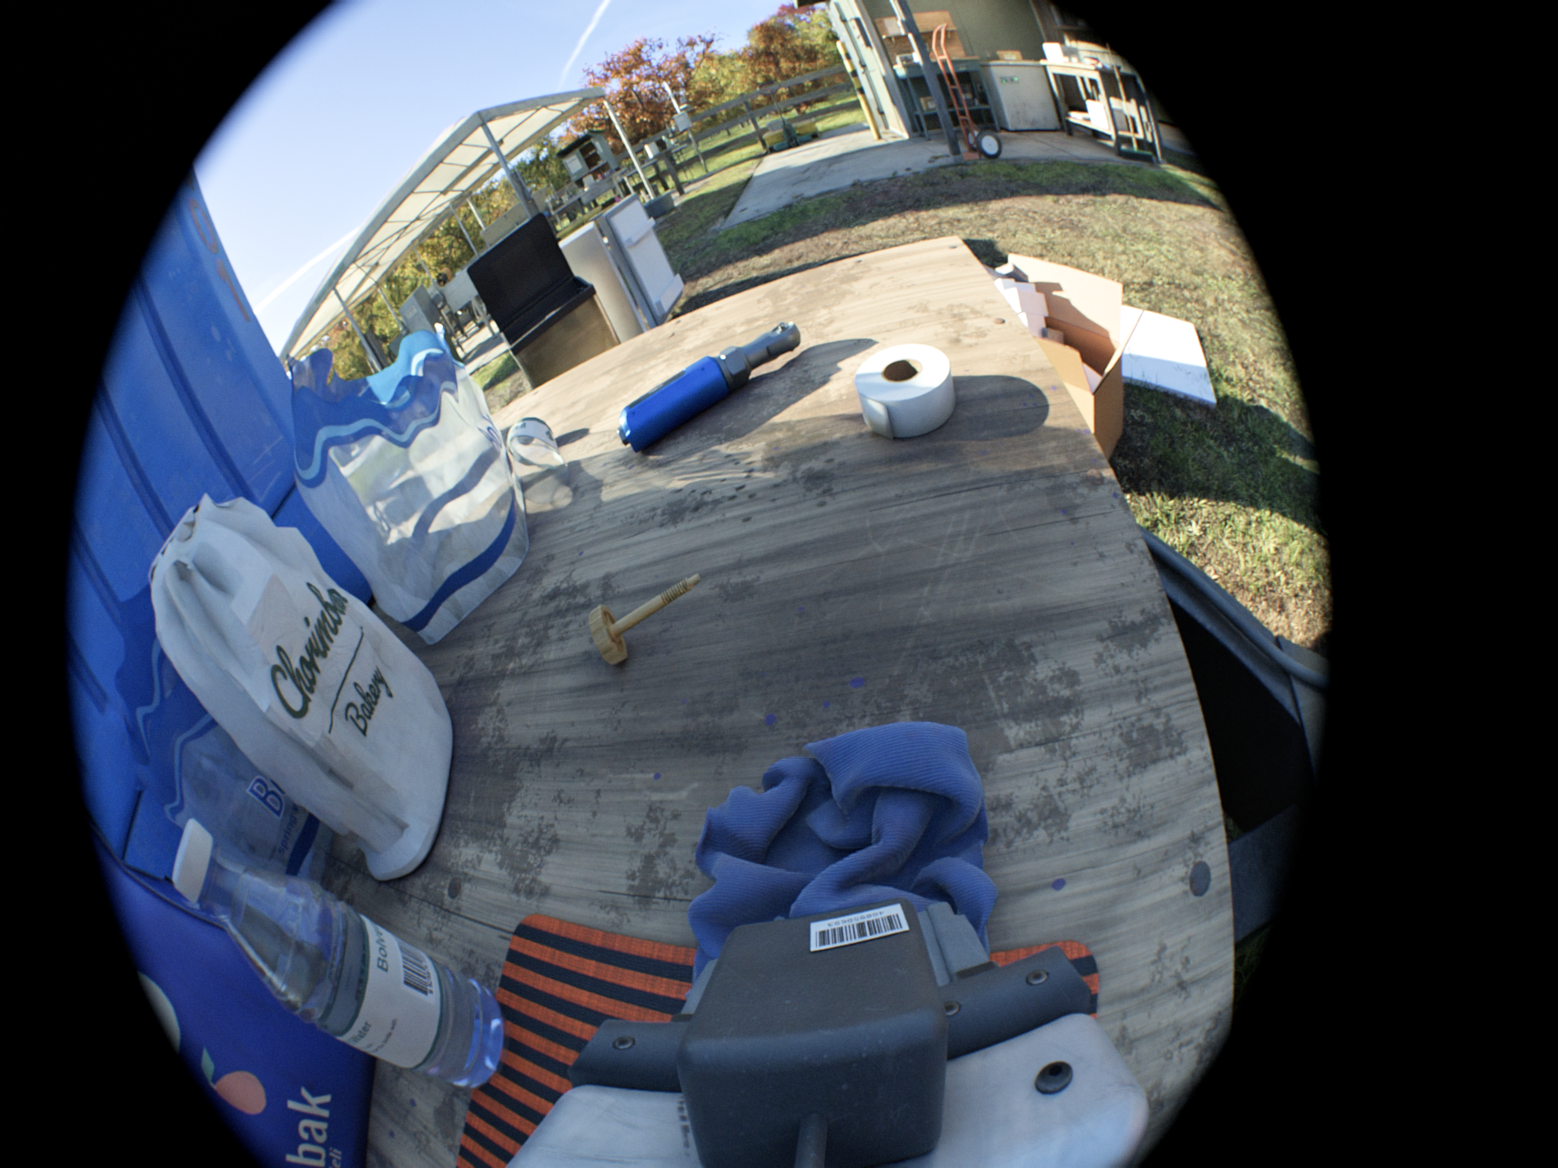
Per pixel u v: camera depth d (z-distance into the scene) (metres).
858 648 0.304
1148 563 0.229
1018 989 0.067
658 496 0.499
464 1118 0.216
